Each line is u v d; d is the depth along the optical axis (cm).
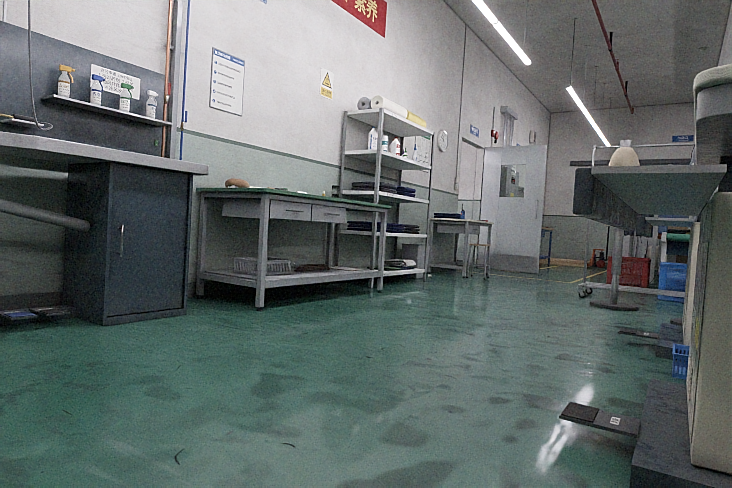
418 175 634.9
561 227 1198.2
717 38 723.6
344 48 482.3
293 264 409.7
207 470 110.6
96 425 130.1
